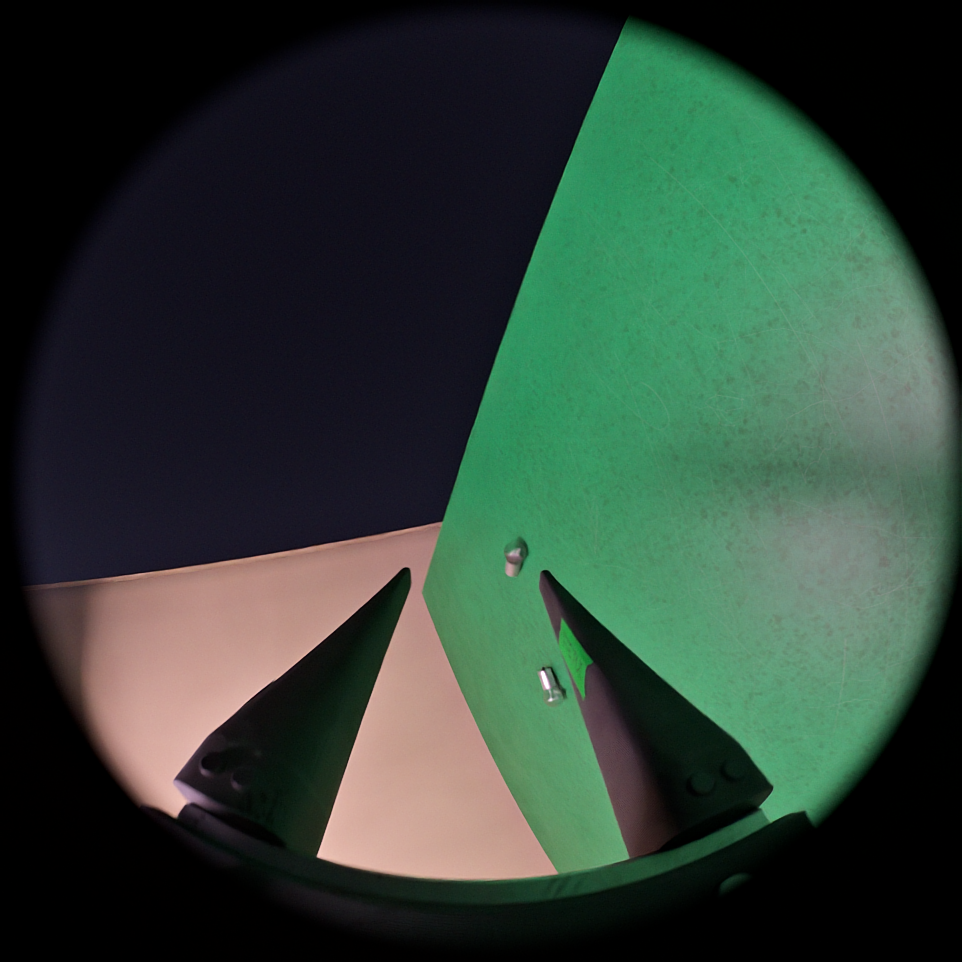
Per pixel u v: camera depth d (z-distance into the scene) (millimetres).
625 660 64
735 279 119
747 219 101
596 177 171
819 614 100
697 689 164
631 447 205
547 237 232
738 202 100
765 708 118
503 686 436
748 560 139
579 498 256
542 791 372
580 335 227
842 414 88
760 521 132
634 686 54
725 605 151
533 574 329
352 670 61
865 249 54
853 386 81
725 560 151
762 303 111
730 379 137
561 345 246
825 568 99
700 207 120
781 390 114
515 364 305
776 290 102
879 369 67
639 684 55
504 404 333
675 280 150
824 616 97
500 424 345
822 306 84
